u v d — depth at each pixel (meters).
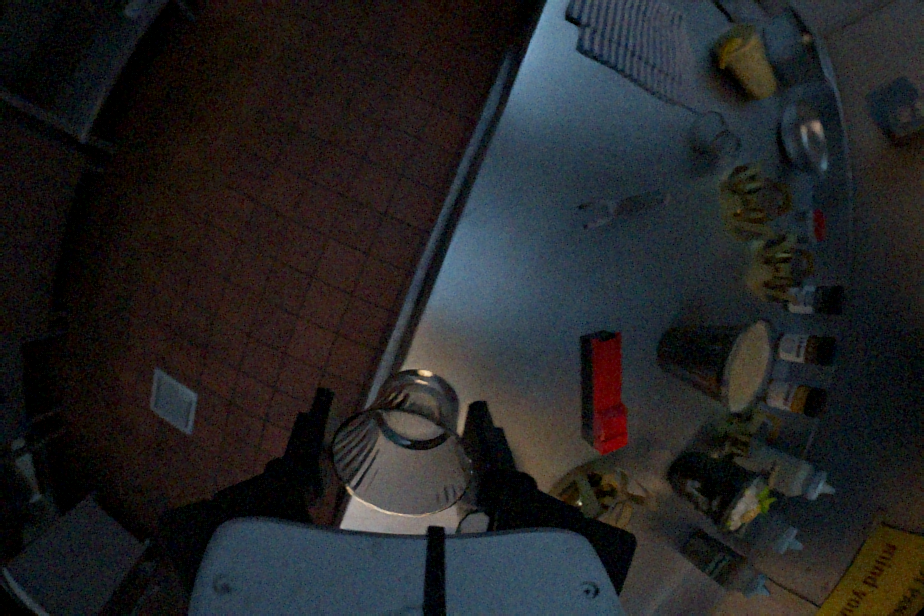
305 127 1.119
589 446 0.284
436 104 1.249
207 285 0.950
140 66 0.948
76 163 0.653
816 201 0.449
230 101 1.056
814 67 0.397
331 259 1.082
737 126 0.410
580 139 0.328
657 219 0.339
